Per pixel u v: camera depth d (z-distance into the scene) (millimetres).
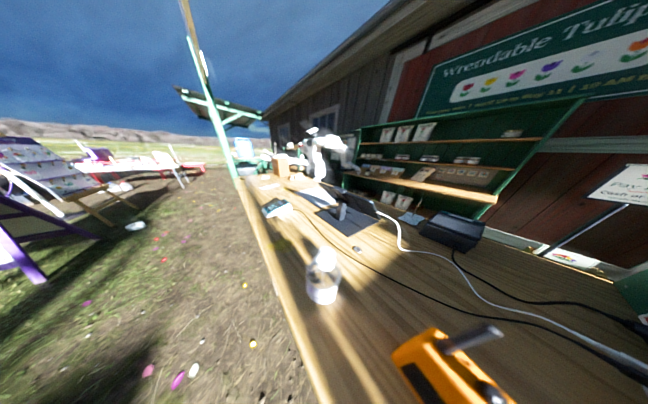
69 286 900
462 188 1235
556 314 228
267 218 524
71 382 537
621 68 788
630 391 155
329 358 176
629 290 256
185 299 836
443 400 119
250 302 827
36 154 1287
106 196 2503
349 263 323
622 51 776
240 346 643
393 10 1292
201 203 2271
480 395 101
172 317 747
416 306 236
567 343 194
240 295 865
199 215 1870
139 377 551
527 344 192
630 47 759
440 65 1362
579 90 891
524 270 313
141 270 1024
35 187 2946
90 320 728
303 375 564
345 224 480
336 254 350
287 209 563
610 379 163
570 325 214
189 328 703
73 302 806
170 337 669
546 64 952
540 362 176
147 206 2120
